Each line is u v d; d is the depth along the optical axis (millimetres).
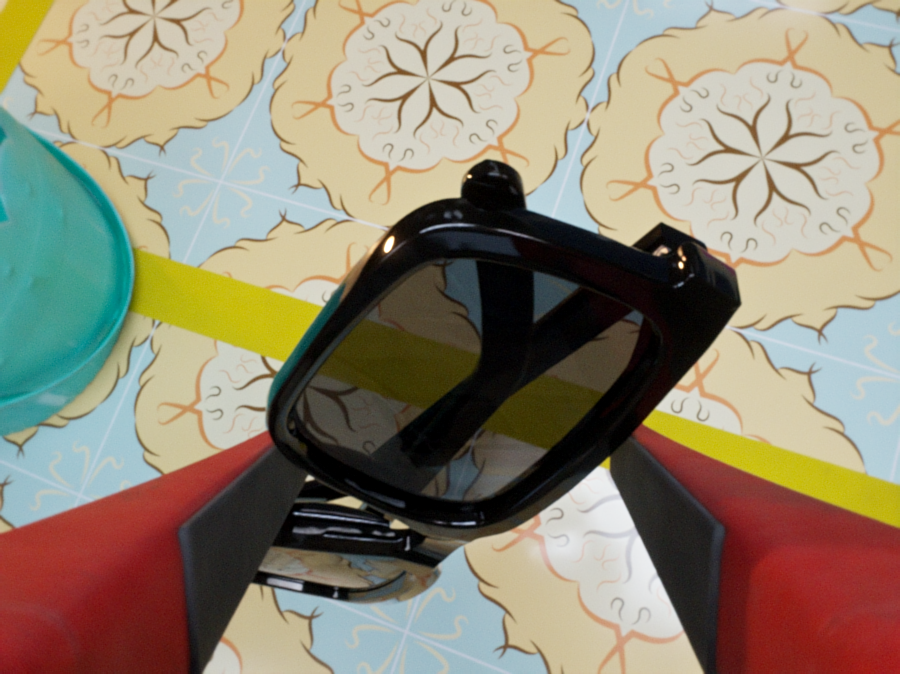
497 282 103
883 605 60
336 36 468
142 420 419
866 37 418
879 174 396
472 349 109
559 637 359
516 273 102
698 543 89
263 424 408
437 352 109
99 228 415
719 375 381
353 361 109
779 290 387
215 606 93
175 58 482
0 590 64
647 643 353
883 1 422
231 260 437
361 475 128
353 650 371
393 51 459
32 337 365
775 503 88
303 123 455
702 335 110
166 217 451
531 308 106
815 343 378
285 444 117
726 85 422
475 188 98
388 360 109
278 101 462
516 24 452
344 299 99
